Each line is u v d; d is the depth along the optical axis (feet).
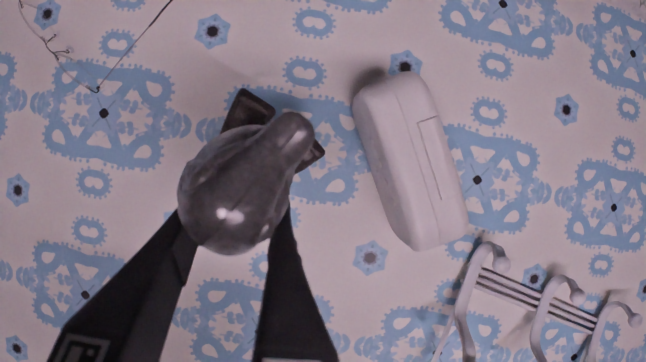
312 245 1.160
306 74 1.125
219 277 1.146
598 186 1.223
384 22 1.131
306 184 1.147
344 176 1.153
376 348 1.198
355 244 1.170
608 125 1.212
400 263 1.184
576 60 1.187
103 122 1.088
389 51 1.138
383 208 1.168
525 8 1.161
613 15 1.188
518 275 1.219
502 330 1.229
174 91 1.099
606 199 1.230
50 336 1.115
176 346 1.150
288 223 0.464
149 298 0.373
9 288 1.093
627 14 1.193
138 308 0.351
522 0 1.159
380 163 0.951
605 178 1.224
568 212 1.219
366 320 1.189
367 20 1.127
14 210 1.080
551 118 1.192
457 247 1.195
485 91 1.169
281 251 0.422
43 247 1.096
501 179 1.191
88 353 0.298
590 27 1.184
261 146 0.401
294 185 1.144
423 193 0.874
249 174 0.390
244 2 1.097
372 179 1.160
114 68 1.080
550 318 1.198
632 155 1.228
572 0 1.172
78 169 1.091
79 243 1.105
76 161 1.089
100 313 0.336
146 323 0.362
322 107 1.135
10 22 1.035
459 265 1.200
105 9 1.063
